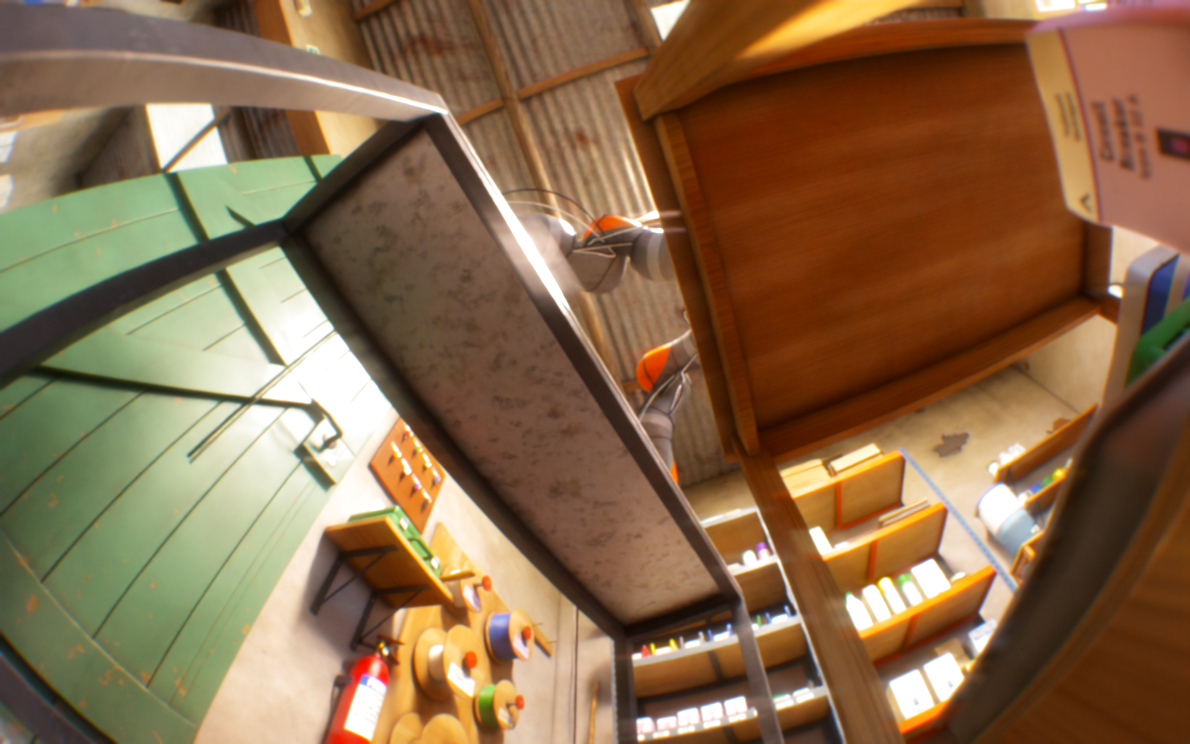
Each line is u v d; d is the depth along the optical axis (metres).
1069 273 0.668
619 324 2.810
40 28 0.053
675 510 0.878
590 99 2.328
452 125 0.611
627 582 1.025
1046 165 0.578
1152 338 0.190
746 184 0.631
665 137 0.547
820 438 0.726
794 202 0.640
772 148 0.608
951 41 0.449
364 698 0.841
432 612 1.397
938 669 1.116
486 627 1.660
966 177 0.607
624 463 0.871
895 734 0.273
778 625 1.605
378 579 1.170
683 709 1.755
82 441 0.428
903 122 0.578
